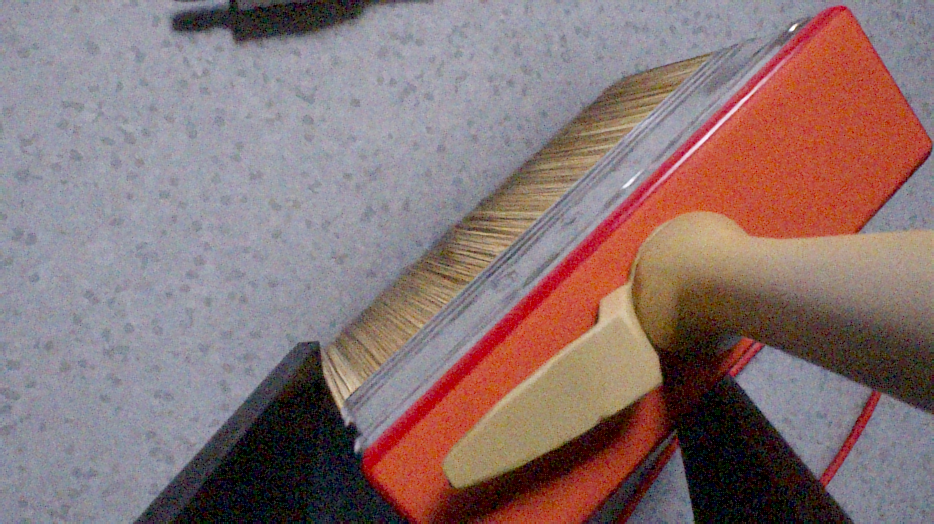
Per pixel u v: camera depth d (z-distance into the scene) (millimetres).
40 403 141
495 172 165
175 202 146
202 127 147
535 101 167
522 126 167
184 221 147
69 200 140
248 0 141
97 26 140
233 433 96
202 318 149
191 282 148
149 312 146
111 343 144
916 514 207
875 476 202
